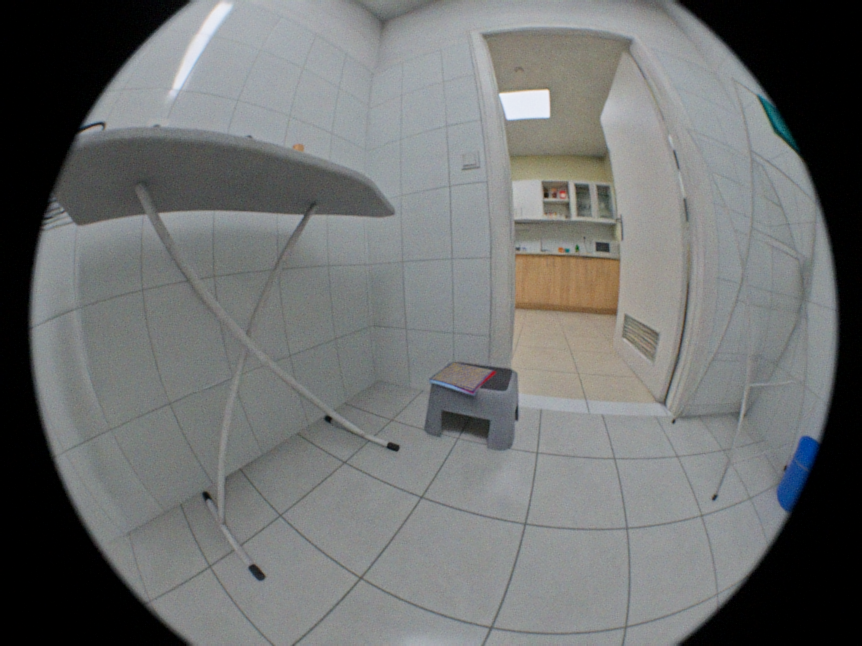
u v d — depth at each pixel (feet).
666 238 2.404
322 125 2.364
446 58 2.286
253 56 0.874
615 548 0.850
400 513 1.608
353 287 3.570
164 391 1.096
